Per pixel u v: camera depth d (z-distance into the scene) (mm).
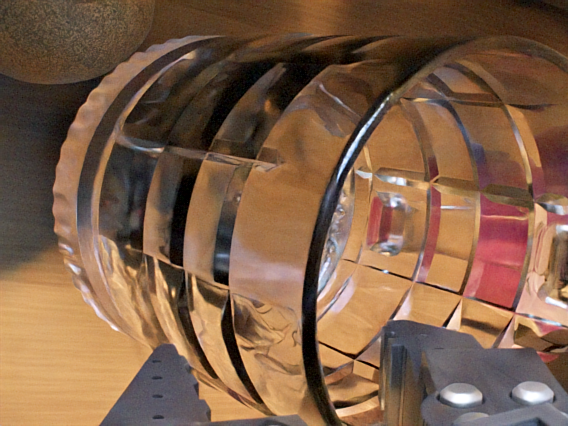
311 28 292
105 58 209
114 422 155
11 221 249
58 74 206
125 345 272
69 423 266
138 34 212
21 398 257
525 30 343
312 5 291
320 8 293
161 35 265
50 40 198
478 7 329
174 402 165
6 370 253
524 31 343
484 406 136
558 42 354
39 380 259
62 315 260
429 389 149
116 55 211
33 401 259
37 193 252
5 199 247
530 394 137
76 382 265
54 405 263
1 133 244
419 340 198
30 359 257
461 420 128
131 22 209
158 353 193
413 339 199
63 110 252
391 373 196
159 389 171
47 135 251
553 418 102
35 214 252
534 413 103
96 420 270
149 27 218
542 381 145
